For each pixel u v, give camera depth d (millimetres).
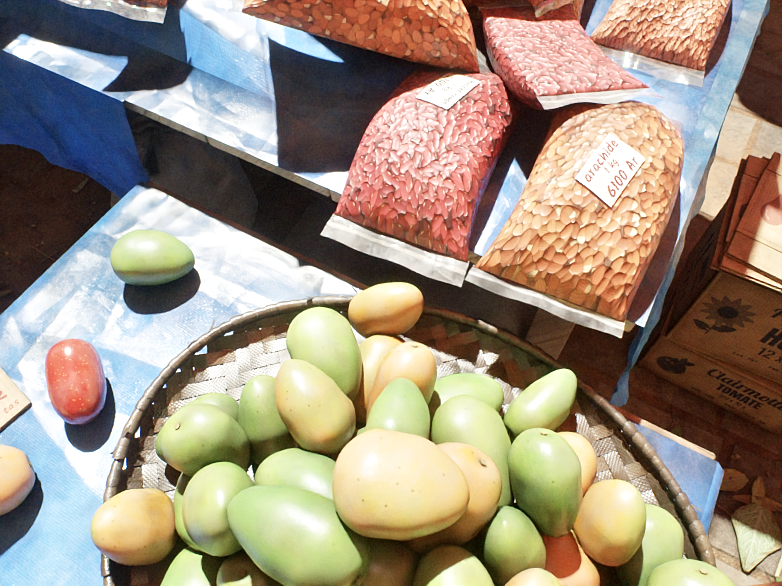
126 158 753
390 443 346
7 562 482
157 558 456
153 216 685
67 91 710
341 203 558
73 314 614
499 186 583
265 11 538
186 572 434
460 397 454
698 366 1226
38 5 739
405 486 329
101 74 690
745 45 679
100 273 642
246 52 650
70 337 599
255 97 655
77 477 521
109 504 441
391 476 331
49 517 502
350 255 1360
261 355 583
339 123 634
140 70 691
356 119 637
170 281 635
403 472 333
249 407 472
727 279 1011
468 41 580
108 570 453
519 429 498
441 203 522
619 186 484
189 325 606
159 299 623
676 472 521
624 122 511
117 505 441
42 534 494
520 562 382
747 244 969
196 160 1257
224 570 406
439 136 535
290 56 660
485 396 506
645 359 1309
